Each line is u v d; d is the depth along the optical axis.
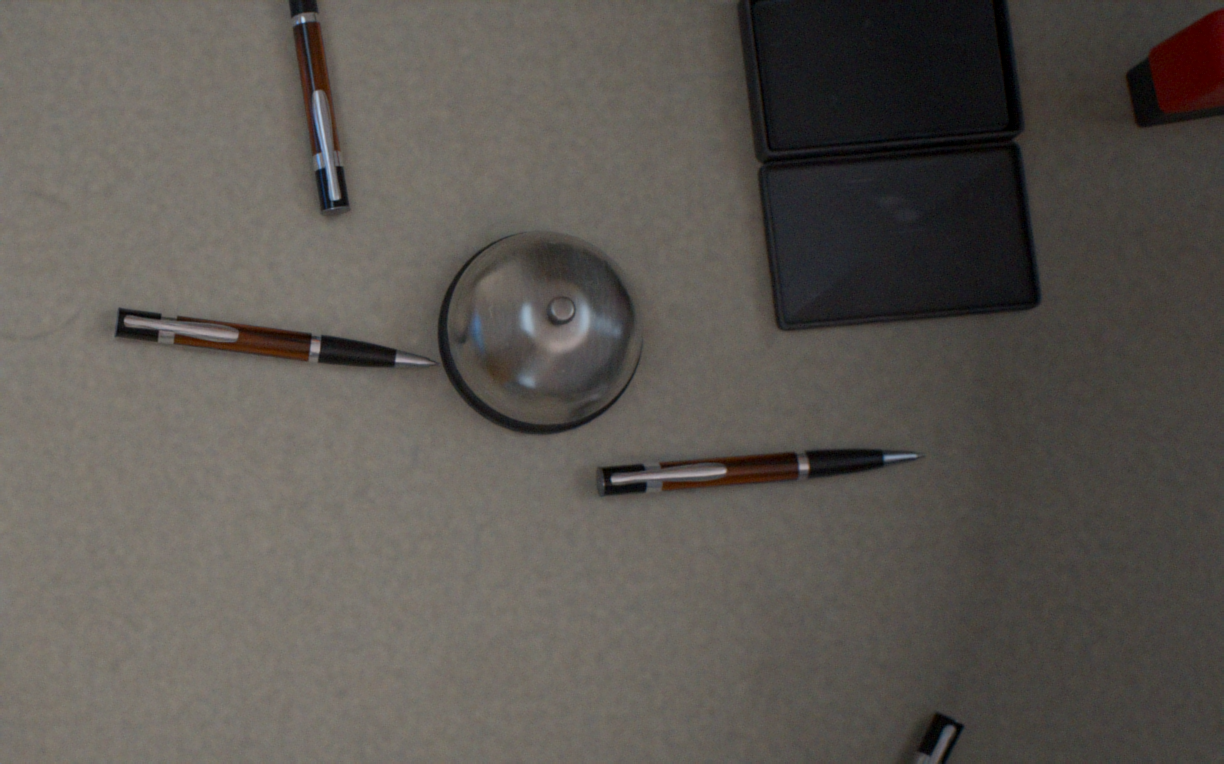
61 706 0.972
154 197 1.000
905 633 0.974
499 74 1.006
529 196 0.999
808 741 0.968
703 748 0.968
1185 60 0.947
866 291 0.989
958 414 0.985
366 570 0.979
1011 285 0.989
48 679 0.974
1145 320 0.990
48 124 1.004
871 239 0.992
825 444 0.984
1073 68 1.004
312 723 0.971
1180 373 0.987
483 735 0.969
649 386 0.988
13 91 1.006
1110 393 0.986
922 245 0.992
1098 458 0.982
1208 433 0.983
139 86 1.006
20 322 0.993
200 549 0.980
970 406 0.986
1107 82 1.003
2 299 0.995
